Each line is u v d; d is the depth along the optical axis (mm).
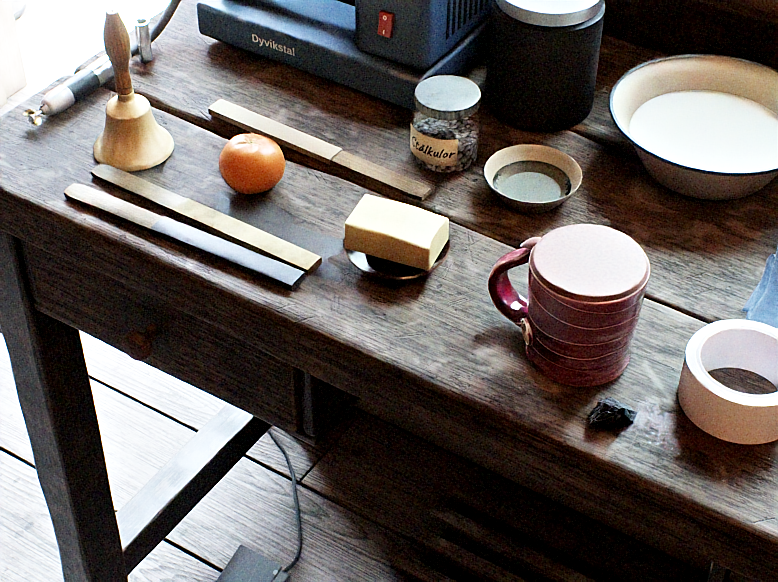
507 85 1398
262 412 1341
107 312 1394
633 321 1109
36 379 1557
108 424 2272
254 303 1221
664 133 1361
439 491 2167
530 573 2048
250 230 1281
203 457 1979
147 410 2297
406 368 1158
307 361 1218
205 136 1412
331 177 1360
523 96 1394
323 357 1201
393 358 1165
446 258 1266
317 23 1489
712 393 1074
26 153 1387
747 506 1045
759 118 1382
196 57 1528
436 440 2234
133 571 2046
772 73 1396
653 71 1404
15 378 1584
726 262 1264
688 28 1501
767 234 1296
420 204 1330
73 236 1314
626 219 1312
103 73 1470
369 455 2224
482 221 1308
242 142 1314
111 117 1349
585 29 1348
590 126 1432
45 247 1353
